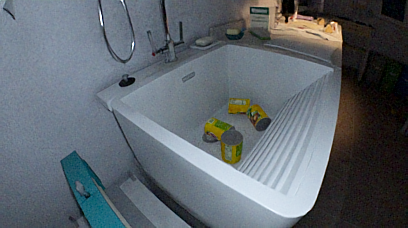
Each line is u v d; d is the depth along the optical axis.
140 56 0.602
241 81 0.826
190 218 0.666
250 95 0.833
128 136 0.479
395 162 0.970
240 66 0.784
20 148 0.358
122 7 0.475
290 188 0.228
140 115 0.391
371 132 1.314
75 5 0.363
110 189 0.549
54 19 0.335
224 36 0.887
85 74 0.471
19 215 0.365
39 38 0.323
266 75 0.717
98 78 0.510
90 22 0.420
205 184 0.288
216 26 0.842
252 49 0.695
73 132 0.496
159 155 0.370
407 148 1.021
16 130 0.339
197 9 0.715
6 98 0.296
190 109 0.719
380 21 1.601
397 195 0.749
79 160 0.415
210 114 0.848
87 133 0.539
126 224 0.365
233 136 0.600
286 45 0.697
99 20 0.403
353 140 1.294
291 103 0.596
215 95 0.825
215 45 0.743
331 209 0.886
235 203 0.254
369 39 1.705
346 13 1.976
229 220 0.318
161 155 0.360
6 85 0.287
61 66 0.403
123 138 0.668
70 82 0.441
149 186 0.889
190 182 0.333
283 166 0.298
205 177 0.272
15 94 0.316
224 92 0.879
